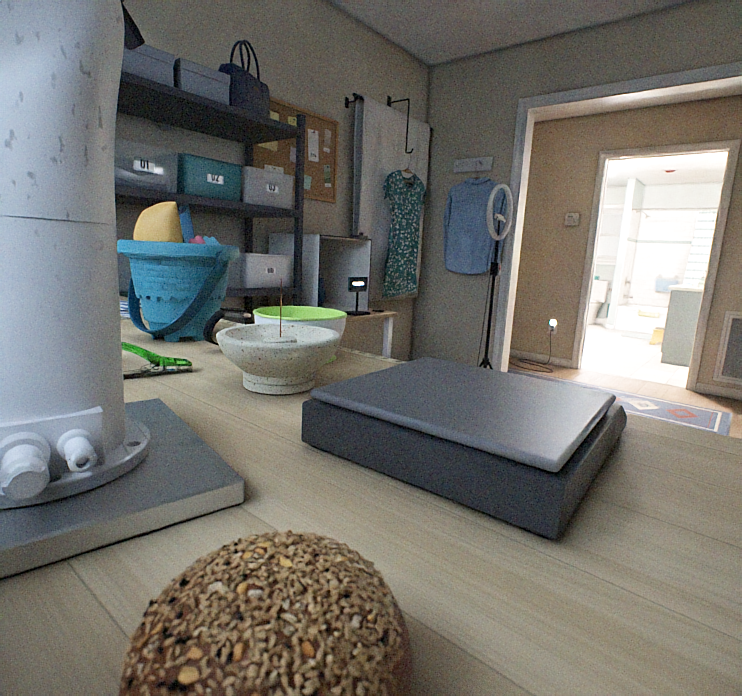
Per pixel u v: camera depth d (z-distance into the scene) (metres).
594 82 2.759
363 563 0.165
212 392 0.516
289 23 2.443
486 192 3.196
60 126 0.244
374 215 3.050
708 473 0.379
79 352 0.269
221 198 1.853
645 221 7.886
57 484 0.257
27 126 0.234
